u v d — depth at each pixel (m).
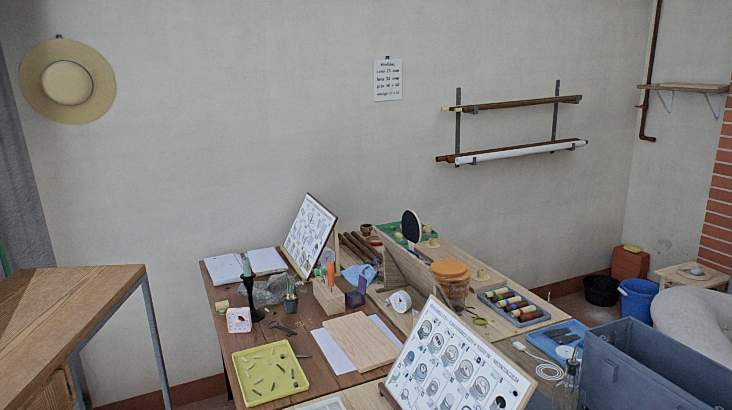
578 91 3.097
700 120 2.982
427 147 2.770
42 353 1.381
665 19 3.084
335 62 2.429
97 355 2.356
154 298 2.390
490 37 2.739
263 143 2.396
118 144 2.145
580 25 2.963
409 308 1.871
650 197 3.371
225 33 2.195
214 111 2.266
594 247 3.553
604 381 1.206
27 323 1.541
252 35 2.242
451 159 2.718
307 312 1.904
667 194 3.253
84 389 2.375
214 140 2.301
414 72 2.613
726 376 1.083
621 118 3.310
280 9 2.259
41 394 1.299
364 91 2.530
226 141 2.324
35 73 1.949
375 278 2.158
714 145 2.929
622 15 3.072
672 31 3.055
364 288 1.939
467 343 1.244
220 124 2.292
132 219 2.252
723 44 2.798
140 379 2.472
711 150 2.949
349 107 2.521
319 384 1.493
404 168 2.748
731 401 1.081
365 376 1.521
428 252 2.358
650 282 3.185
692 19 2.933
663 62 3.139
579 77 3.069
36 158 2.038
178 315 2.461
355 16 2.406
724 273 2.836
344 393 1.449
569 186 3.290
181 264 2.397
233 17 2.190
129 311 2.359
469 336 1.247
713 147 2.936
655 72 3.199
